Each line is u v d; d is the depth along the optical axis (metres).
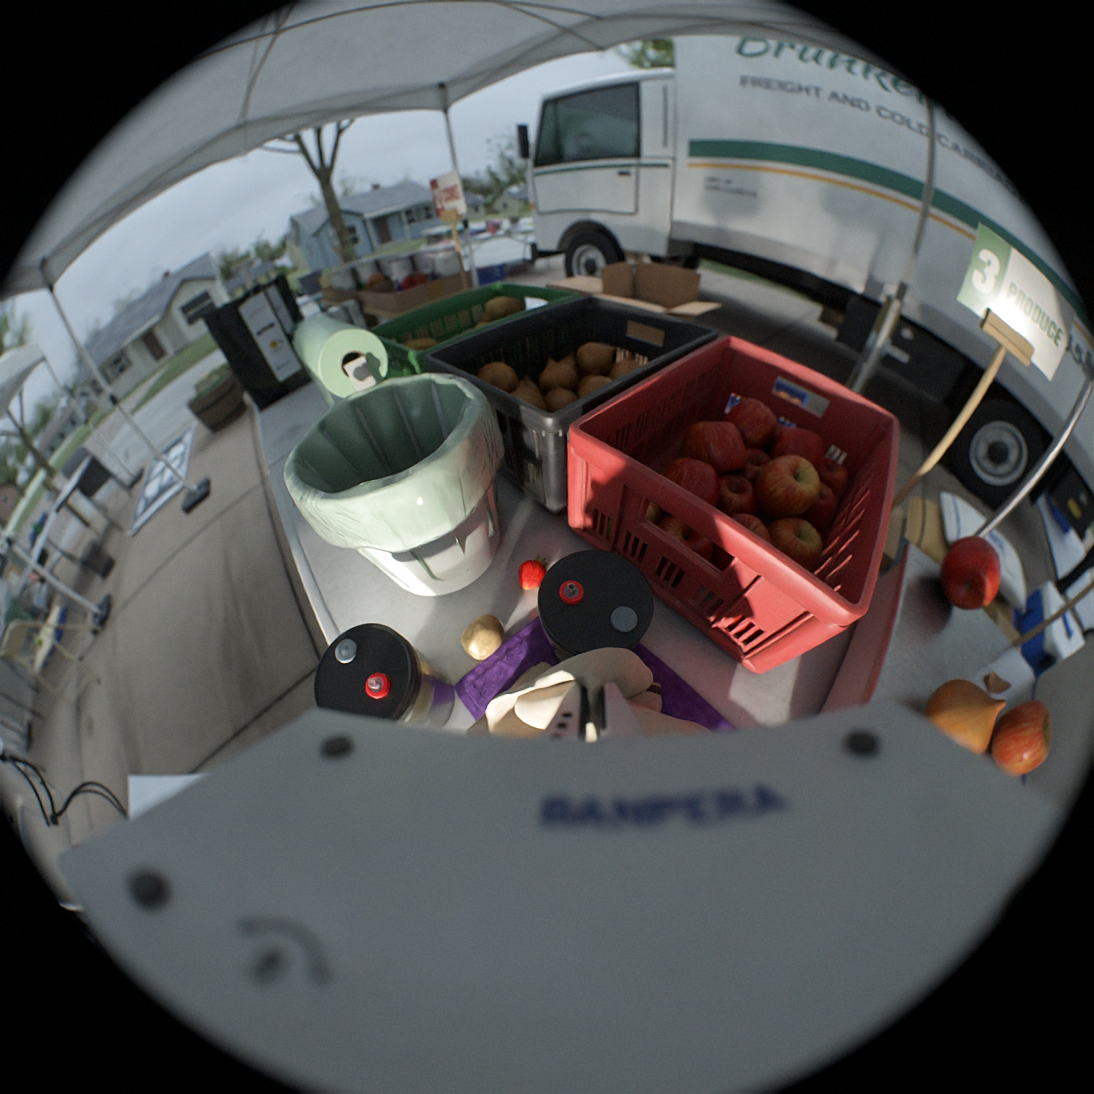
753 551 0.217
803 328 2.815
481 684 0.331
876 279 1.124
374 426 0.370
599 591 0.249
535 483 0.441
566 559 0.268
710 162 1.324
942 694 0.140
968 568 0.174
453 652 0.358
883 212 0.784
